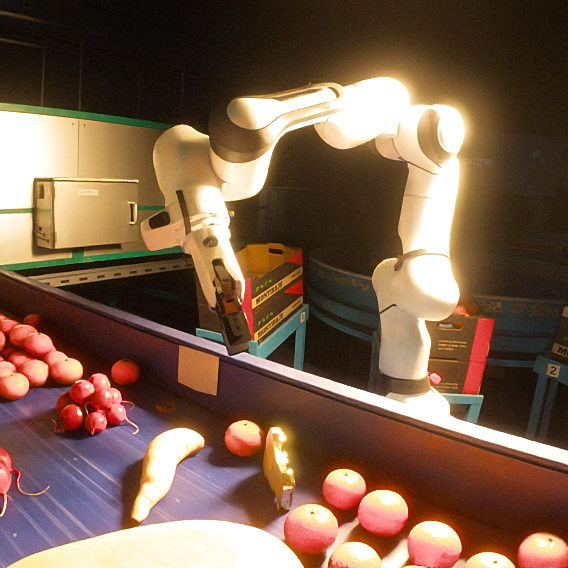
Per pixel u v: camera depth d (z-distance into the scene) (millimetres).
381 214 4613
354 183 4068
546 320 2107
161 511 527
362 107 783
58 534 467
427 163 912
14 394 747
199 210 662
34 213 1904
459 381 1555
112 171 2175
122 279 4160
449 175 934
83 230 1917
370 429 607
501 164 25963
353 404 617
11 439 642
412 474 577
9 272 1287
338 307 2631
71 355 993
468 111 26626
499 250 4892
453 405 1596
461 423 553
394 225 4912
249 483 596
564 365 1781
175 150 697
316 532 456
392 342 1009
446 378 1554
